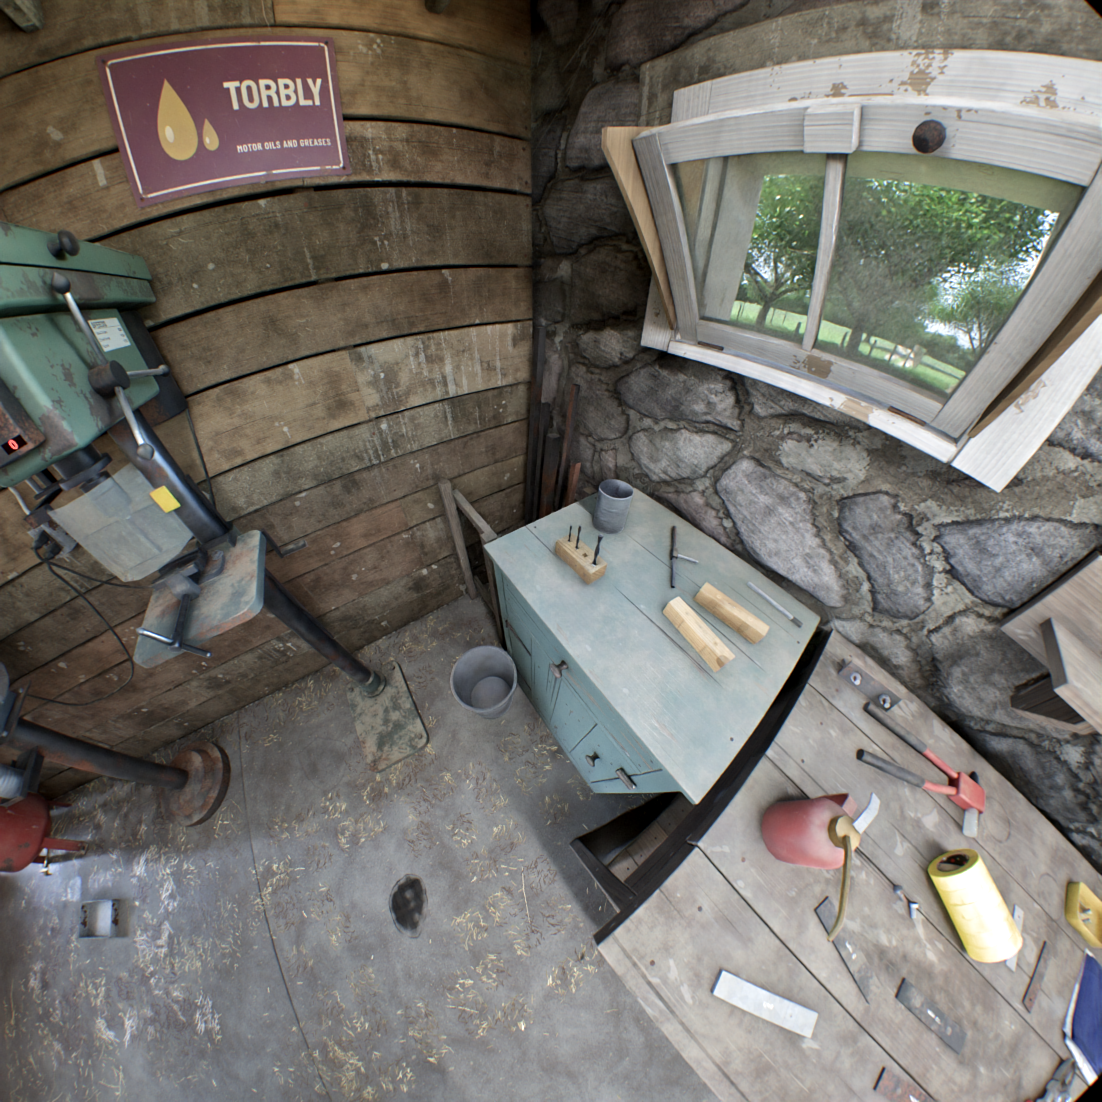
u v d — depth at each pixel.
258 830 0.811
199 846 0.715
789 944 0.194
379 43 0.276
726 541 0.713
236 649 0.978
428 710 1.221
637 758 0.490
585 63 0.361
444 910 0.709
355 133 0.390
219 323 0.484
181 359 0.472
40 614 0.448
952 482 0.288
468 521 1.345
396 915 0.684
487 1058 0.388
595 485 1.082
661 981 0.194
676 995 0.180
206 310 0.553
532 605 0.593
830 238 0.225
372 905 0.698
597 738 0.648
